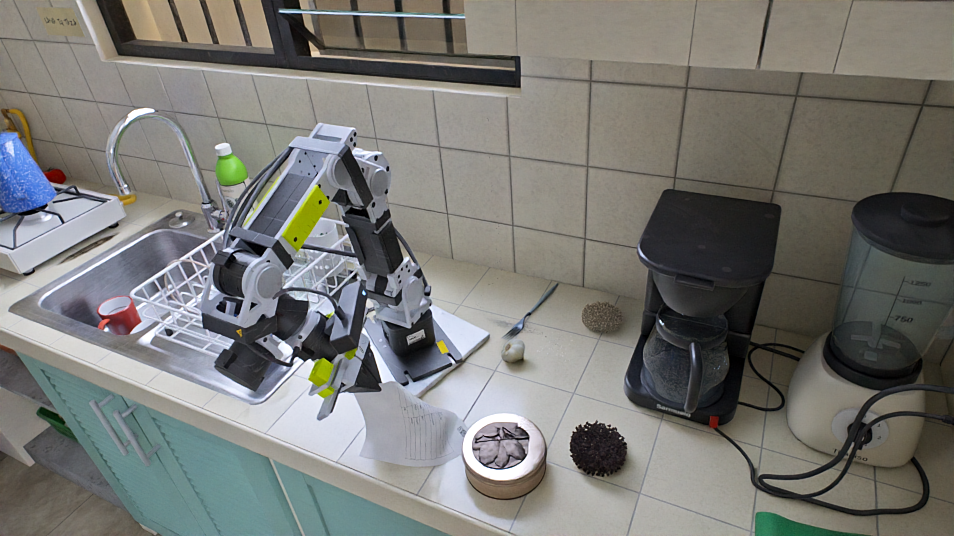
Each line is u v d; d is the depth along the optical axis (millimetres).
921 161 867
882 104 850
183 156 1634
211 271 735
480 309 1231
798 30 596
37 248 1457
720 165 999
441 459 923
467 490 881
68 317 1444
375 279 1020
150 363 1161
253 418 1028
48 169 1890
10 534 1902
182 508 1501
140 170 1764
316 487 1059
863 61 587
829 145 909
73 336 1254
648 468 890
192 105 1502
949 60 557
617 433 903
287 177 800
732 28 621
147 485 1548
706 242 838
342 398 1052
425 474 909
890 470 858
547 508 848
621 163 1076
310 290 757
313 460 955
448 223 1343
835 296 1037
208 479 1303
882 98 845
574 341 1131
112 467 1604
